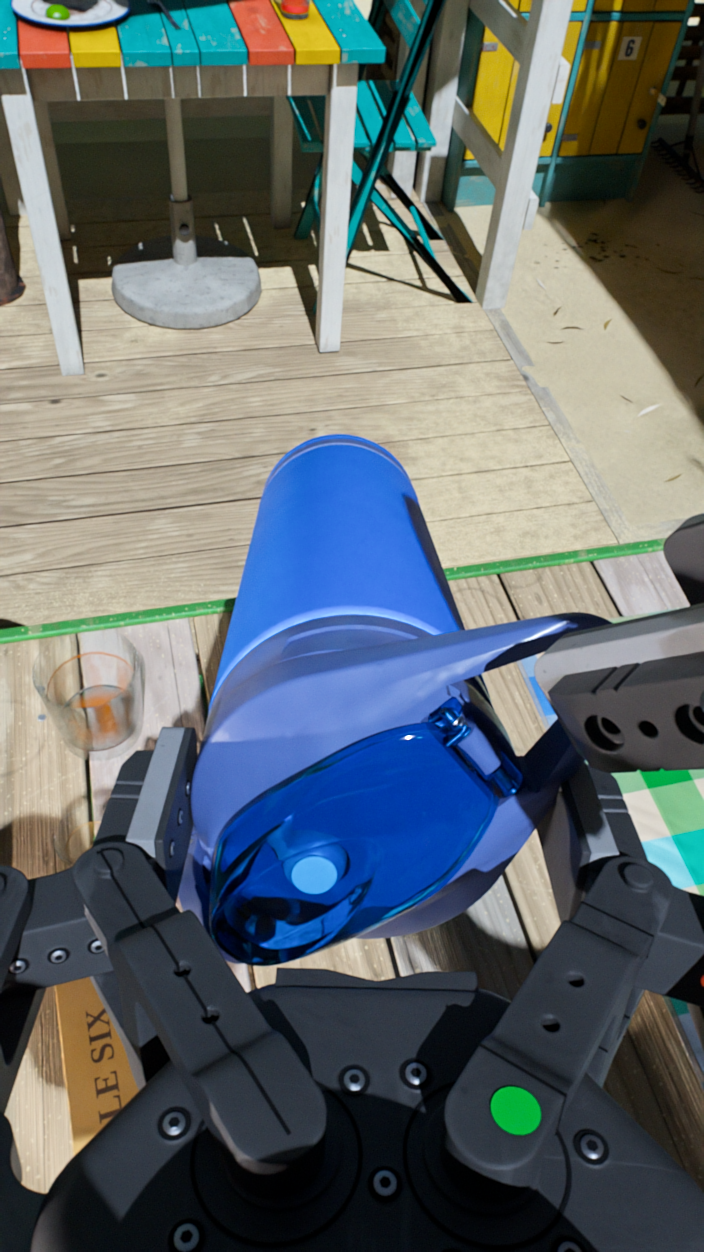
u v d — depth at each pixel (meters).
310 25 1.856
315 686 0.172
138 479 2.038
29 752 0.757
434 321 2.524
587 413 2.315
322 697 0.172
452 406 2.289
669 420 2.319
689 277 2.778
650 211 3.040
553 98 2.158
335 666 0.173
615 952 0.135
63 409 2.172
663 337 2.560
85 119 2.629
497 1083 0.113
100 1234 0.104
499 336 2.503
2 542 1.889
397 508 0.298
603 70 2.697
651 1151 0.116
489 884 0.192
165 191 2.890
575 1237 0.106
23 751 0.757
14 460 2.048
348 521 0.266
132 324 2.412
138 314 2.402
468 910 0.698
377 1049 0.126
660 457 2.224
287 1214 0.107
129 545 1.910
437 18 1.988
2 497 1.972
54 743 0.764
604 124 2.828
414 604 0.213
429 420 2.247
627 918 0.148
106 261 2.597
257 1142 0.106
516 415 2.284
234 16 1.862
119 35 1.750
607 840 0.165
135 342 2.362
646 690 0.121
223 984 0.127
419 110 2.329
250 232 2.759
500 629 0.170
